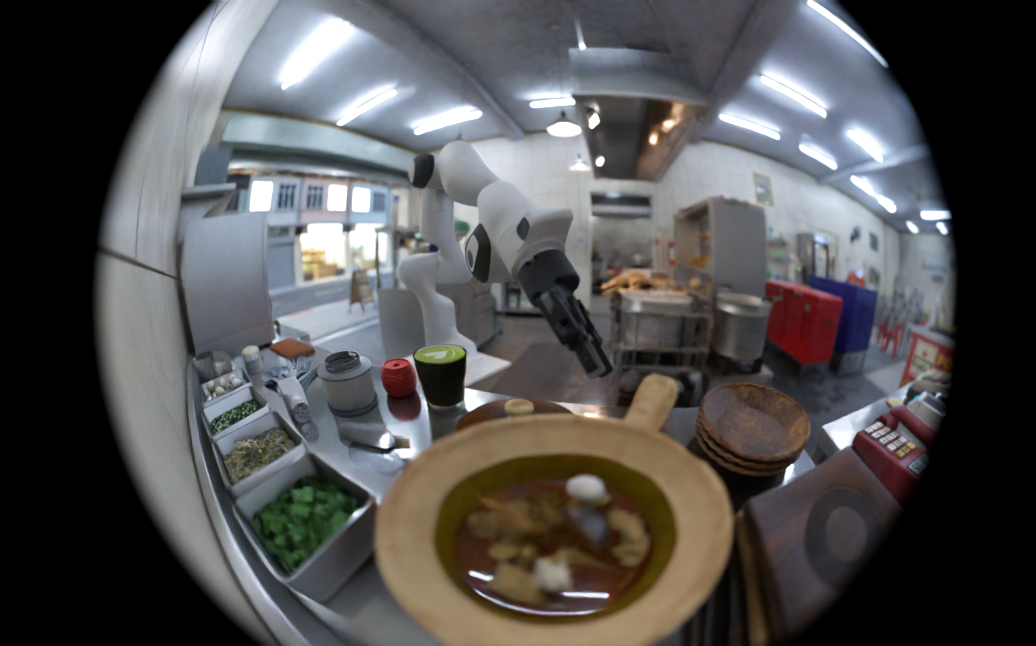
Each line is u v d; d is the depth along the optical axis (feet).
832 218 8.175
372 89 7.124
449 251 2.728
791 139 6.316
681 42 4.095
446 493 0.515
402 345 6.980
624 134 8.113
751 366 3.987
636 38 4.709
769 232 10.789
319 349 2.007
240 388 0.781
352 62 4.756
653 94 3.371
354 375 1.171
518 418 0.746
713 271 5.025
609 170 10.106
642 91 3.488
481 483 0.603
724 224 4.735
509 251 1.250
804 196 9.179
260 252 1.857
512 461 0.666
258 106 3.770
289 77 3.464
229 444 0.405
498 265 1.517
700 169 11.902
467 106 10.637
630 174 9.886
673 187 12.694
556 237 1.226
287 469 0.474
